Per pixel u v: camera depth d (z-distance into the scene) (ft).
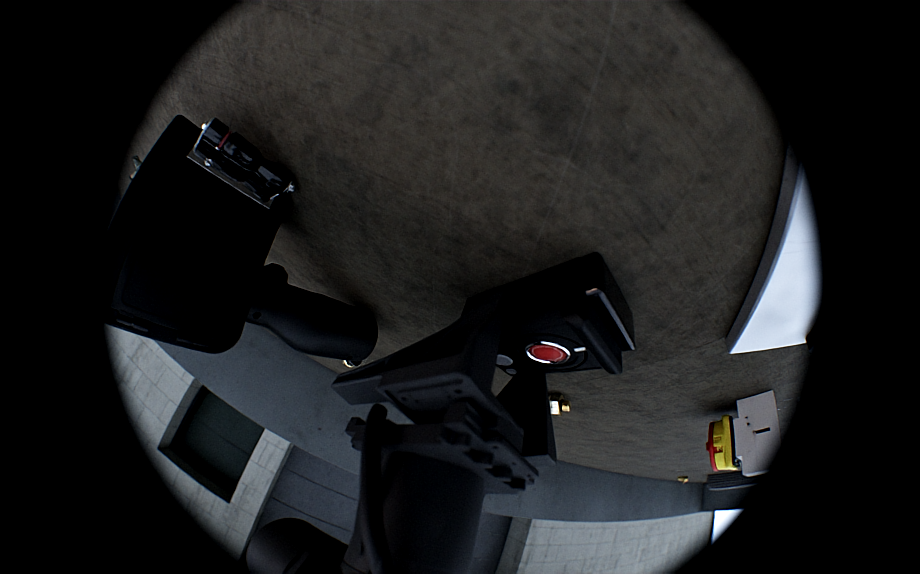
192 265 0.341
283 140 0.416
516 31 0.209
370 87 0.304
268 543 0.244
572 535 7.890
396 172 0.412
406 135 0.354
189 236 0.333
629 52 0.185
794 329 0.278
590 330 0.354
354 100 0.325
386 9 0.214
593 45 0.195
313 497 6.408
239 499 4.463
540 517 2.622
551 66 0.229
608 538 8.279
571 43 0.202
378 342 1.150
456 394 0.311
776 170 0.180
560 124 0.278
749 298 0.318
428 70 0.270
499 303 0.479
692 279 0.367
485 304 0.516
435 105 0.306
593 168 0.305
